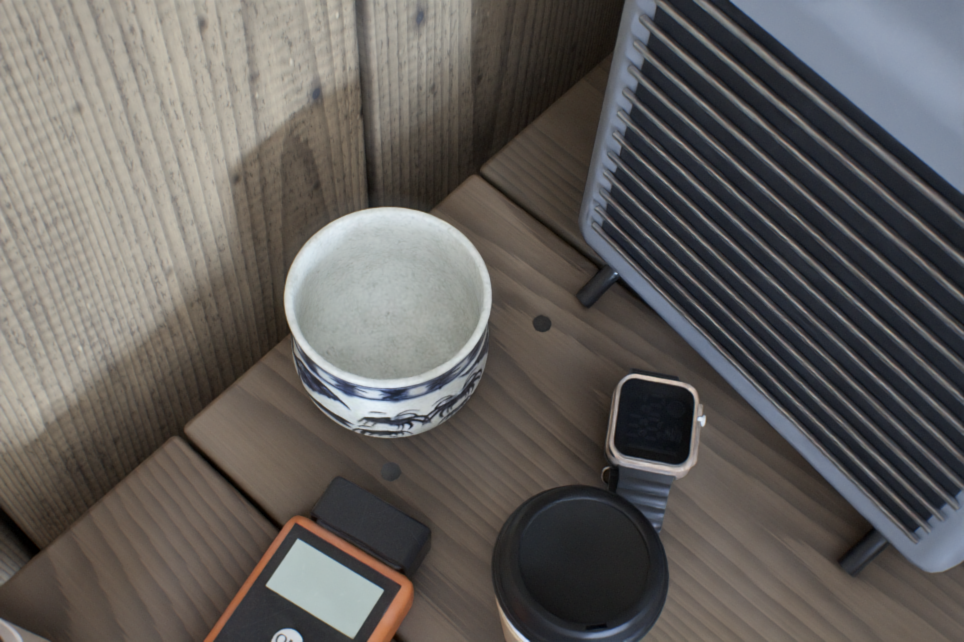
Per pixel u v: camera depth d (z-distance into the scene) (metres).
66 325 0.524
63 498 0.623
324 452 0.555
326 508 0.513
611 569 0.426
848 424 0.482
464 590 0.526
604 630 0.411
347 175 0.642
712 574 0.535
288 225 0.625
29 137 0.429
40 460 0.581
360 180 0.658
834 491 0.558
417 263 0.558
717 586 0.533
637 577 0.424
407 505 0.544
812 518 0.551
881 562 0.542
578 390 0.577
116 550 0.528
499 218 0.624
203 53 0.477
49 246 0.479
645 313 0.600
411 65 0.618
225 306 0.627
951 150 0.355
